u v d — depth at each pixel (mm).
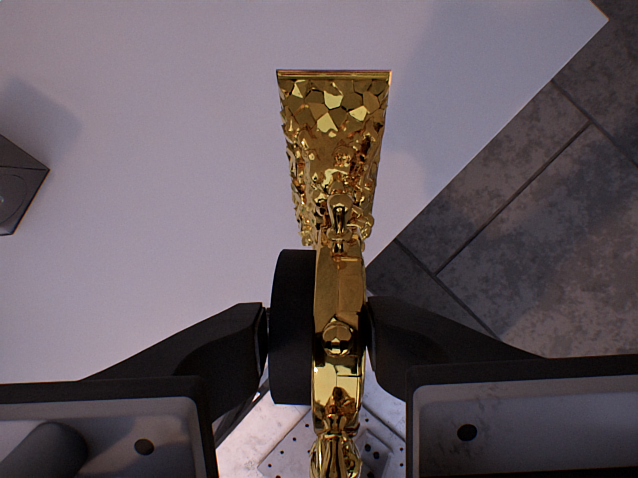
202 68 350
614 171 1073
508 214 1104
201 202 363
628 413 57
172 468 60
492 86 335
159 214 367
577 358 66
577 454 59
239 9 342
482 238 1116
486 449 59
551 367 64
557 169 1082
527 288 1123
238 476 730
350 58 340
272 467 712
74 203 371
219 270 369
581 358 66
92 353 387
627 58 1040
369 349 125
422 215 1120
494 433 58
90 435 58
